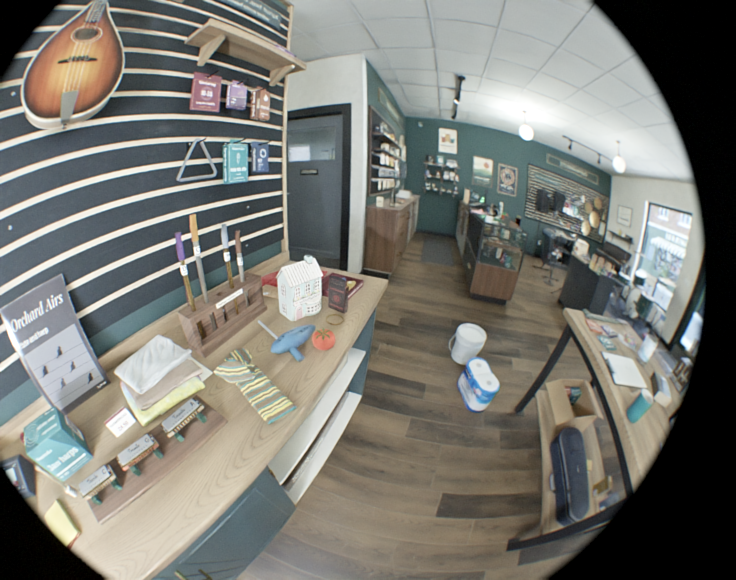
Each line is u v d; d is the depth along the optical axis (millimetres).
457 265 3507
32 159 122
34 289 189
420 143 4685
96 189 327
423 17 921
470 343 1447
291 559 370
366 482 803
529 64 910
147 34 222
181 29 300
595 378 373
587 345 484
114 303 431
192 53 394
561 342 755
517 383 1226
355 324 690
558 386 729
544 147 3105
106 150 317
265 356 555
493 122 3271
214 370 461
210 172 659
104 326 400
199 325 537
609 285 1121
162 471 210
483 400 1053
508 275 2154
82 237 319
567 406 571
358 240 2788
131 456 187
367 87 2160
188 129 526
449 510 541
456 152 4354
